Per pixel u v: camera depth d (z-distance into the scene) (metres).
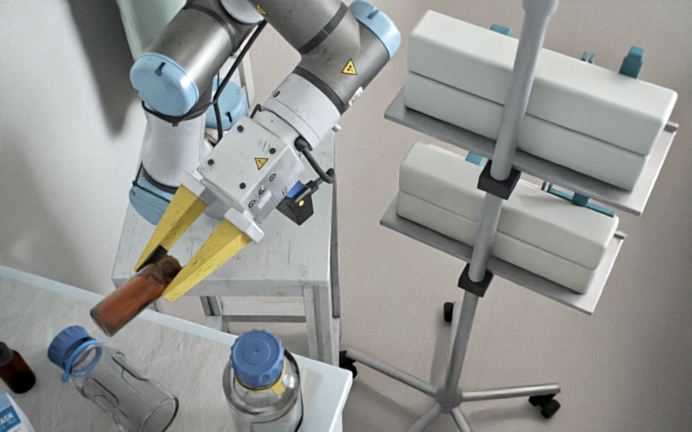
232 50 0.918
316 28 0.709
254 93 2.480
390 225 1.434
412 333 2.011
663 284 2.091
